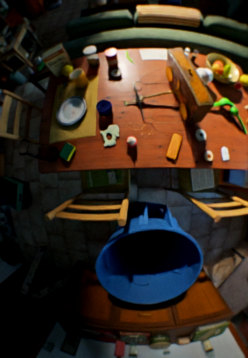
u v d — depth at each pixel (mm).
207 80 384
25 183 1322
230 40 335
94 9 711
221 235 1206
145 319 594
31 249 1548
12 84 1302
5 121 534
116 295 572
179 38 385
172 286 608
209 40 349
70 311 639
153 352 456
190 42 386
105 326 538
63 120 525
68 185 1362
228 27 263
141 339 455
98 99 515
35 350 366
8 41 665
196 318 504
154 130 502
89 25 383
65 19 1122
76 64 507
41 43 1234
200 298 681
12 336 921
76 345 484
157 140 504
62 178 1364
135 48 495
